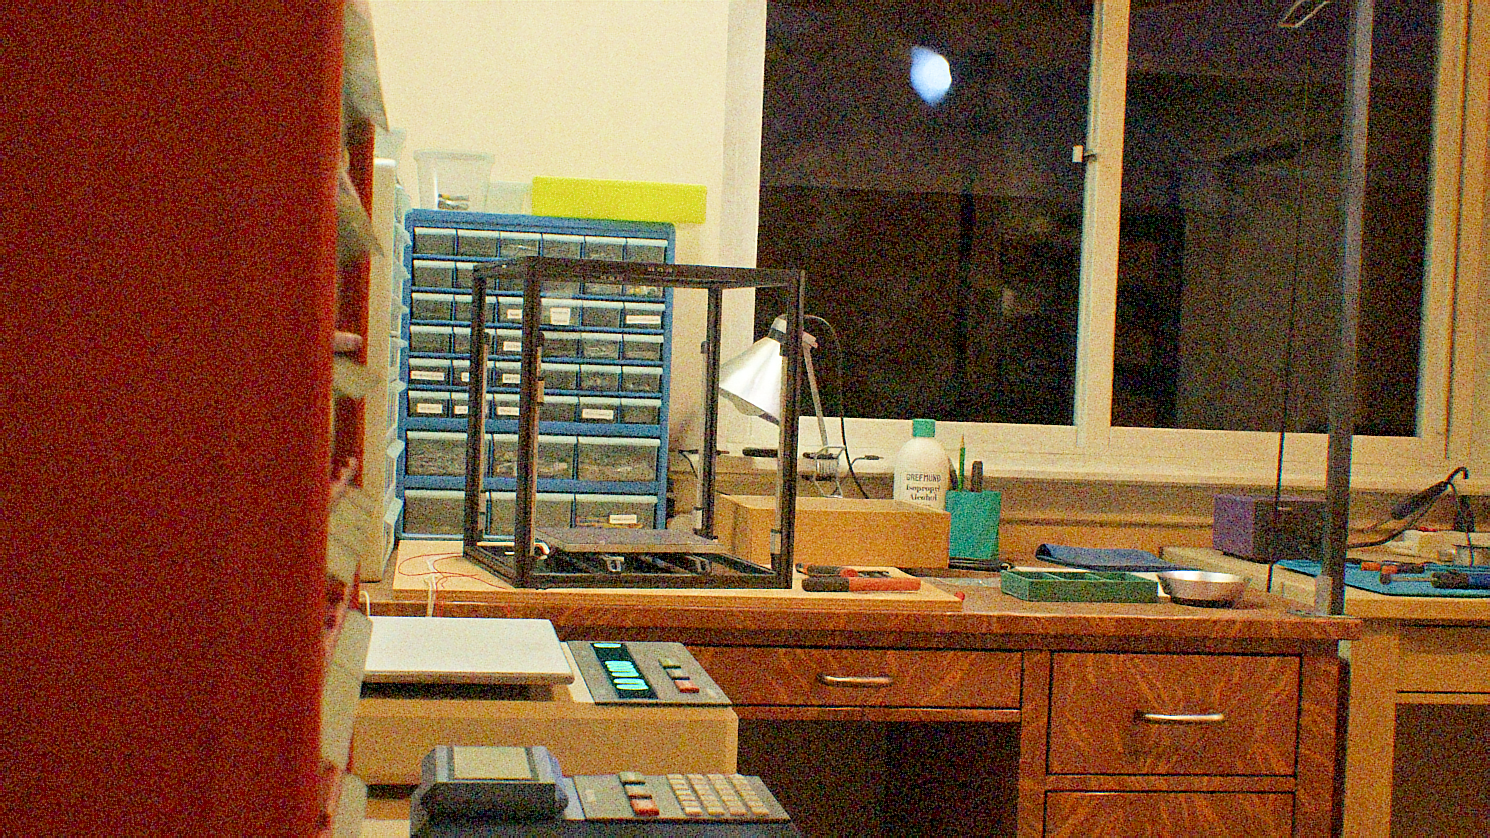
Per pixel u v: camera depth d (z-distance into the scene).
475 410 2.374
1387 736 2.341
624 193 2.597
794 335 2.178
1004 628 2.151
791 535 2.186
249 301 0.541
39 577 0.540
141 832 0.547
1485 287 3.053
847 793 2.855
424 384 2.591
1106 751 2.194
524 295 2.092
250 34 0.538
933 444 2.707
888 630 2.132
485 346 2.374
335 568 0.566
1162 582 2.302
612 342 2.686
